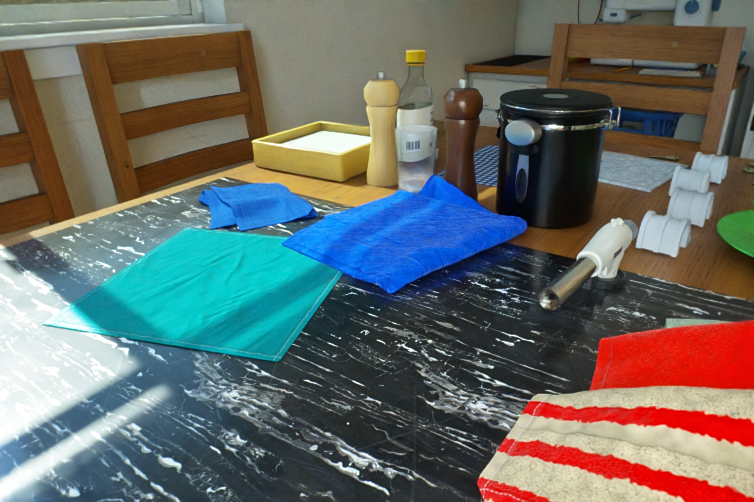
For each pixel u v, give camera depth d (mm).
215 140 1386
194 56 1212
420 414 382
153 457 349
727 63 1164
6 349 462
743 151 1938
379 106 799
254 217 717
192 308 517
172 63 1176
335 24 1640
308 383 415
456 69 2284
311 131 1058
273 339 467
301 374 425
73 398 403
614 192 801
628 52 1292
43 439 365
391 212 694
